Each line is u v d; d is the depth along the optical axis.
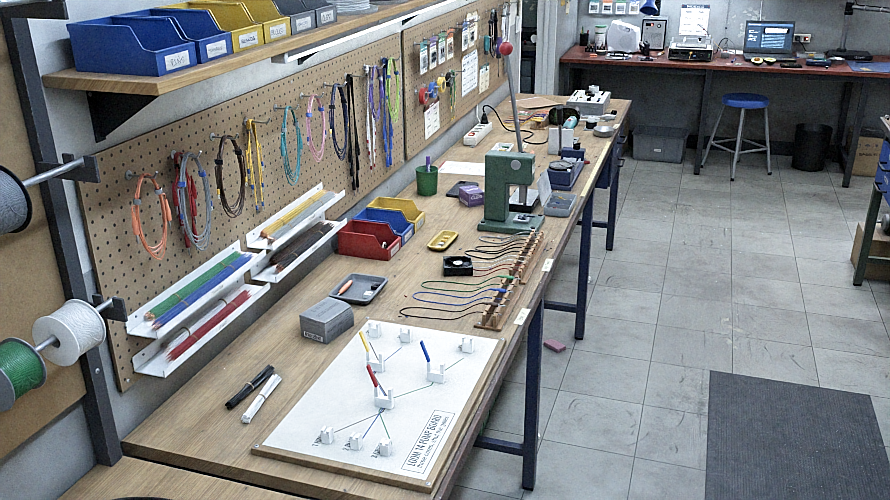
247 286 1.858
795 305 3.768
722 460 2.725
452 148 3.322
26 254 1.230
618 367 3.285
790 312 3.705
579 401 3.064
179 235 1.612
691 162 5.847
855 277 3.933
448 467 1.445
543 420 2.955
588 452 2.780
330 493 1.397
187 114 1.610
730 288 3.941
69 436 1.397
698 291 3.915
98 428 1.423
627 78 6.129
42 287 1.269
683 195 5.194
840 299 3.819
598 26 5.912
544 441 2.839
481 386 1.655
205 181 1.608
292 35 1.593
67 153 1.185
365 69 2.371
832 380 3.178
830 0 5.484
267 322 1.952
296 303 2.044
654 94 6.110
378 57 2.476
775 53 5.498
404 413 1.569
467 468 2.709
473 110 3.622
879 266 3.977
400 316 1.969
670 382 3.178
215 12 1.499
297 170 1.988
